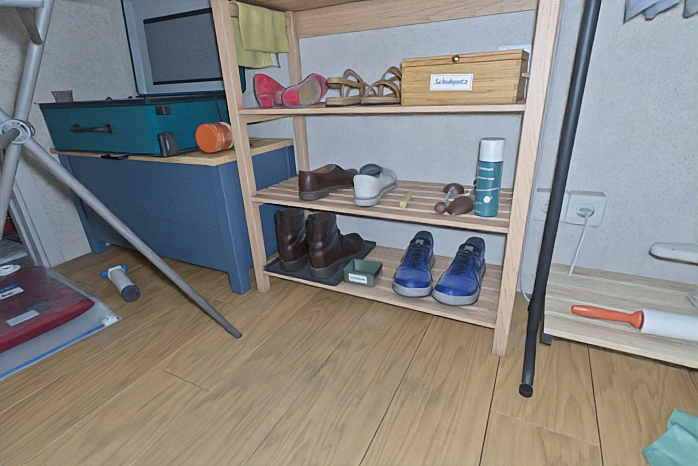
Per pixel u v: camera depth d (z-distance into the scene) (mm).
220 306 1158
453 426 719
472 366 866
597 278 889
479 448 674
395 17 1020
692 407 733
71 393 847
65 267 1481
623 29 825
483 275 1083
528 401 765
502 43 941
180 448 703
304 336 1000
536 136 686
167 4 1362
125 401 817
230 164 1095
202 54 1356
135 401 816
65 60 1435
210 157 1041
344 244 1174
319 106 950
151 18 1414
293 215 1197
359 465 657
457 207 870
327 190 1058
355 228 1364
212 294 1229
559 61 900
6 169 601
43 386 872
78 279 1377
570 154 724
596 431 694
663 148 868
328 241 1081
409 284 967
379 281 1088
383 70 1105
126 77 1645
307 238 1094
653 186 903
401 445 687
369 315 1076
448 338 964
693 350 646
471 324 1014
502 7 900
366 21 1060
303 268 1183
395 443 691
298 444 699
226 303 1173
